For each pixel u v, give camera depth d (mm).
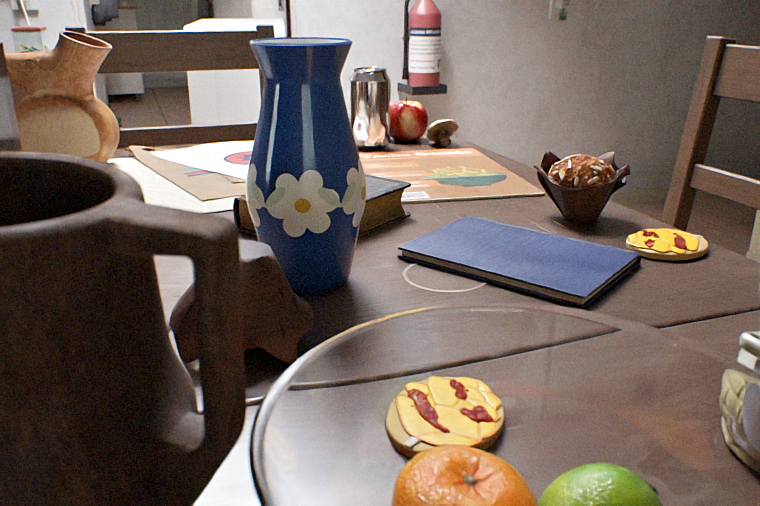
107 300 246
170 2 7451
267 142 552
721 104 3530
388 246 712
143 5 7372
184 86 7813
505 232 717
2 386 229
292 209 551
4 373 228
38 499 238
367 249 703
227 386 255
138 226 236
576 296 571
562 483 295
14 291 223
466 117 3064
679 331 535
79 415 245
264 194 556
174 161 1045
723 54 1099
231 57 1463
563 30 3087
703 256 687
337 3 2712
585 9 3090
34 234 223
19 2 2304
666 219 1200
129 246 240
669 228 768
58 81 939
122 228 238
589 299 582
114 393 255
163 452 266
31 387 233
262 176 557
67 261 231
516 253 660
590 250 668
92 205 301
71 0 2462
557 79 3158
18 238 220
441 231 720
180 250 235
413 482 289
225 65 1462
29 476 237
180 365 308
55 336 234
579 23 3103
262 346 470
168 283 620
